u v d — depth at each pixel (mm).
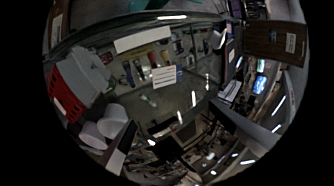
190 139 2328
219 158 2104
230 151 1844
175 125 206
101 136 60
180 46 516
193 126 2103
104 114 80
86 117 96
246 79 2780
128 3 801
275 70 1387
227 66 387
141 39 105
